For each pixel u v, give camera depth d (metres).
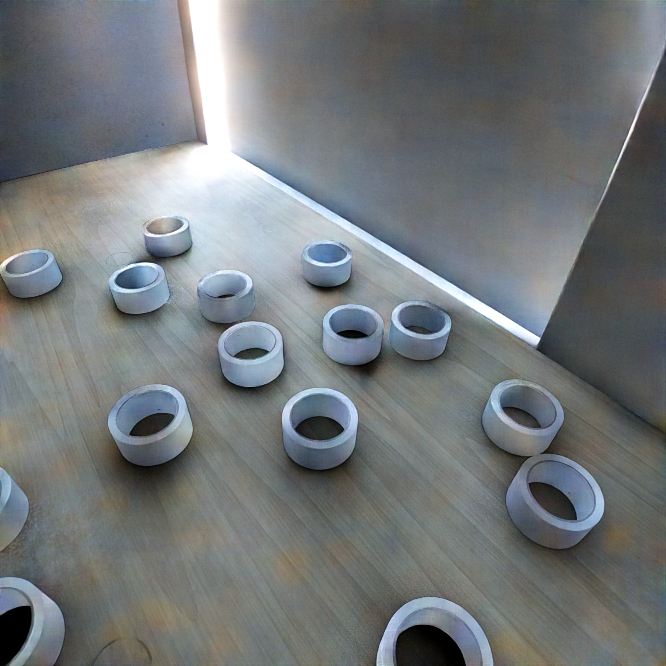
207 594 0.454
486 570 0.481
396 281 0.907
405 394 0.676
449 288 0.894
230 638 0.424
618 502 0.546
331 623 0.438
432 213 0.892
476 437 0.619
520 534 0.513
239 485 0.552
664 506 0.541
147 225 0.958
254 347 0.743
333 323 0.753
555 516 0.479
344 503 0.539
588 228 0.654
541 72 0.617
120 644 0.414
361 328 0.778
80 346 0.732
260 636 0.426
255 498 0.540
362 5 0.817
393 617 0.400
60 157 1.310
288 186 1.254
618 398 0.672
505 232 0.774
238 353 0.732
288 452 0.584
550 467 0.542
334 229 1.067
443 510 0.535
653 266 0.560
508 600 0.457
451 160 0.804
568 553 0.496
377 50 0.834
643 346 0.610
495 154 0.729
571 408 0.663
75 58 1.197
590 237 0.612
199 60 1.339
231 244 0.999
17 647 0.405
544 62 0.608
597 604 0.454
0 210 1.106
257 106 1.247
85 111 1.286
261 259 0.954
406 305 0.766
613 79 0.549
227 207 1.141
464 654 0.413
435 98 0.777
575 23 0.556
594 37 0.545
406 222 0.961
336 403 0.609
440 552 0.496
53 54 1.159
